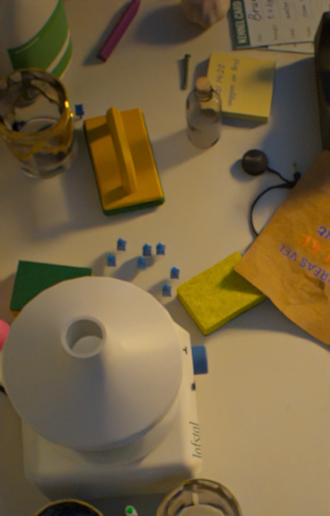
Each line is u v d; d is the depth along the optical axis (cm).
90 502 101.5
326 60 112.2
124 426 82.5
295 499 102.3
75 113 111.6
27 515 101.0
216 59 114.7
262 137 113.5
